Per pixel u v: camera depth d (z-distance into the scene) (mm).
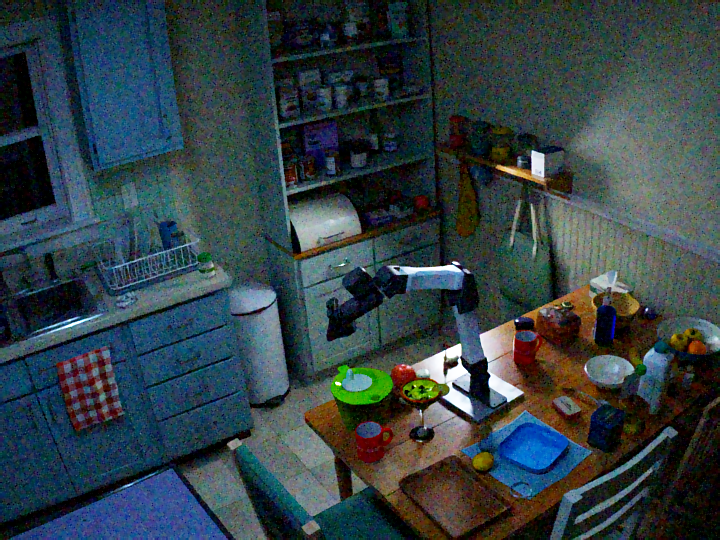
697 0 1954
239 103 3148
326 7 3173
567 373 2244
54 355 2453
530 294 3116
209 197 3240
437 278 1900
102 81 2462
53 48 2562
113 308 2574
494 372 2292
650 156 2375
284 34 3112
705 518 2307
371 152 3541
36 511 2719
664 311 2535
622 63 2340
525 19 2686
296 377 3669
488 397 2130
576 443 1921
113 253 3045
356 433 1918
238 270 3470
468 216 3418
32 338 2399
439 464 1875
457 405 2124
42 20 2487
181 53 2901
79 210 2890
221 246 3369
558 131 2751
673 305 2485
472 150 3083
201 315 2758
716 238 2218
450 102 3304
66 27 2385
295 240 3208
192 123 3057
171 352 2739
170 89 2622
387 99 3274
